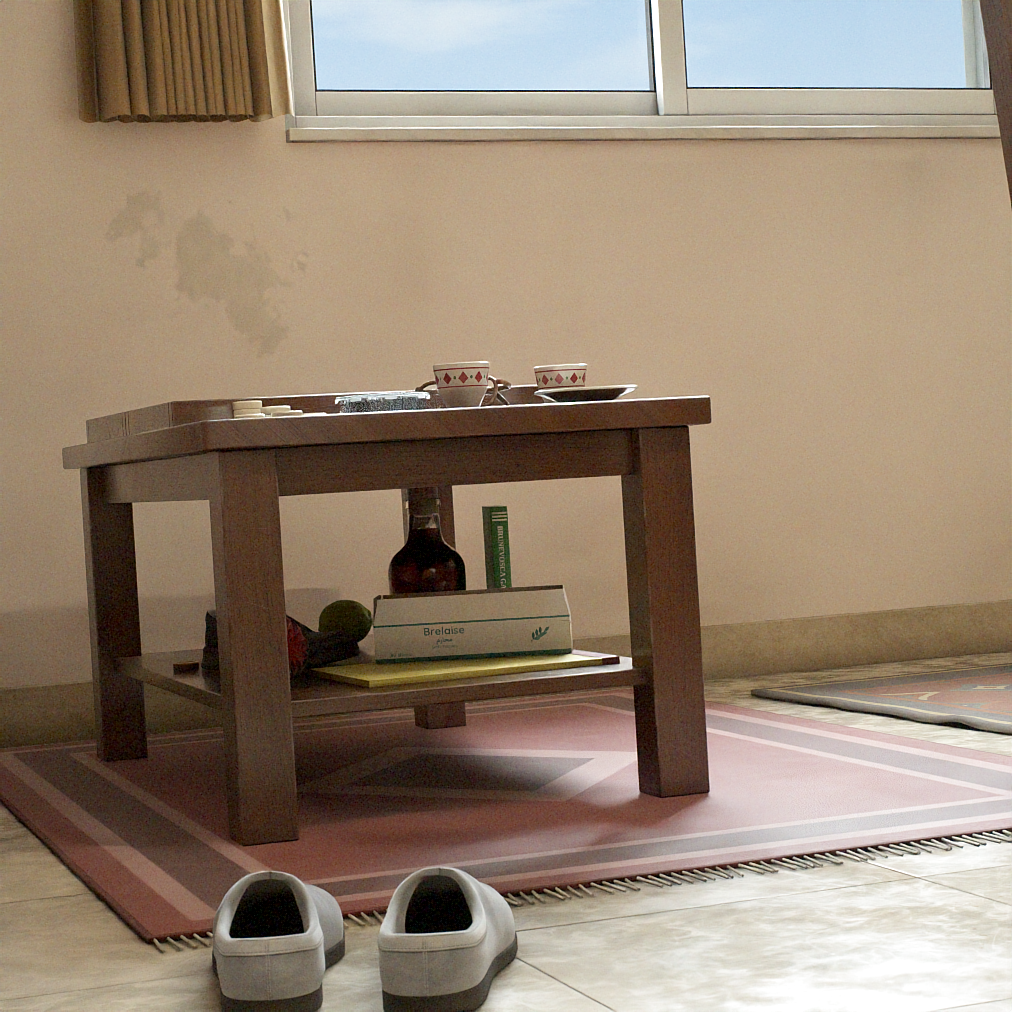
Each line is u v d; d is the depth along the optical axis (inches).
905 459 150.96
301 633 97.02
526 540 141.59
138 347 133.24
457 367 93.27
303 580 136.60
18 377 130.82
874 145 150.31
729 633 145.92
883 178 150.53
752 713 123.09
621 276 143.94
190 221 134.36
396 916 62.62
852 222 149.70
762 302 147.37
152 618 133.41
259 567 88.20
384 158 138.55
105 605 118.33
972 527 152.70
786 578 147.84
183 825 94.44
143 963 68.50
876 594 150.13
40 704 130.71
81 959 69.63
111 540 118.46
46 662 131.26
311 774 108.44
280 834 88.41
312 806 97.74
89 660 132.12
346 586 137.53
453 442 91.82
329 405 102.14
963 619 151.93
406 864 81.75
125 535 118.72
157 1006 62.66
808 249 148.56
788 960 63.74
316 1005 60.77
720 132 145.55
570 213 142.76
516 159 141.53
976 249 152.95
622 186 144.00
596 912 72.15
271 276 136.04
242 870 82.54
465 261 140.32
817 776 97.76
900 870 76.26
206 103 131.02
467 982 59.64
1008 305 153.79
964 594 152.45
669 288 145.09
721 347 146.33
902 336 150.94
